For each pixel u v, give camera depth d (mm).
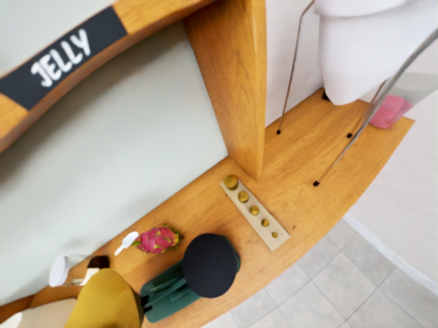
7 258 238
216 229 344
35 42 105
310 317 641
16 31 97
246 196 324
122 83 185
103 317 185
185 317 249
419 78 261
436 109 265
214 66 186
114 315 196
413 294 533
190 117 293
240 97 183
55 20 104
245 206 339
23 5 92
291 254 261
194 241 241
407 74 274
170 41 181
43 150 172
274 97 412
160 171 352
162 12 64
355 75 152
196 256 225
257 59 118
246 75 143
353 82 165
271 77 347
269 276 252
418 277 530
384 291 572
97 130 207
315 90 523
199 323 235
